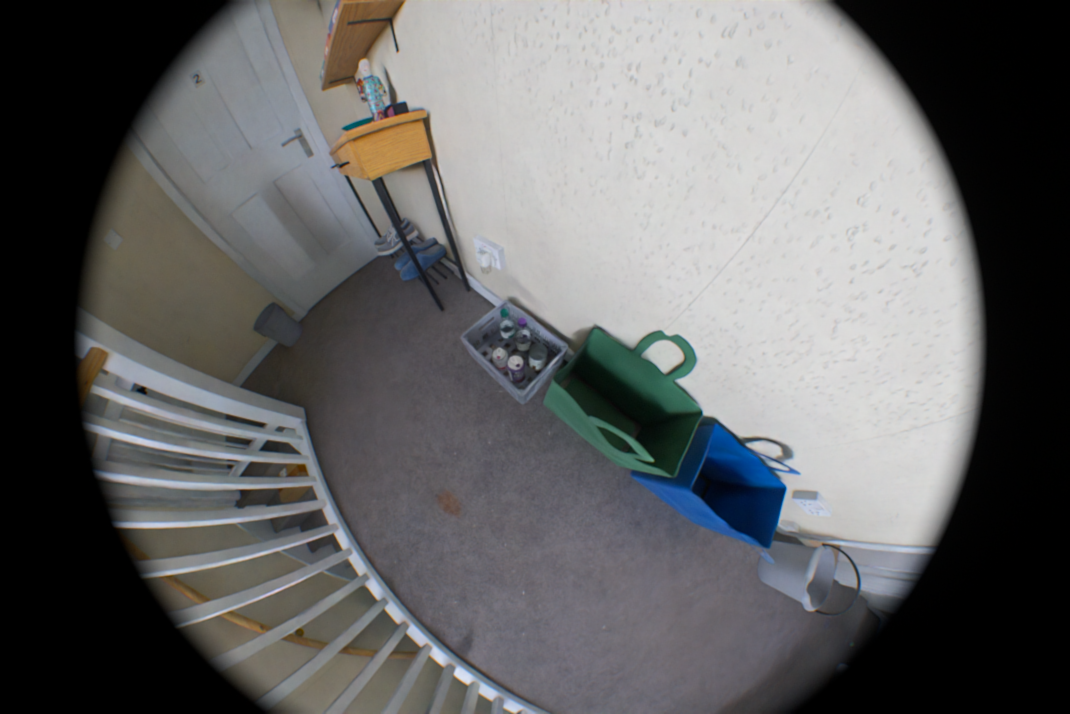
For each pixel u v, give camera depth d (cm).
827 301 11.2
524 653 25.3
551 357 84.6
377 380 78.8
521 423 71.9
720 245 20.6
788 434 23.8
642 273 34.7
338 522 43.4
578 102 18.6
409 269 82.2
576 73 15.0
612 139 20.7
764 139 8.2
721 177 14.8
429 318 96.6
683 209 21.5
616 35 8.4
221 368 53.2
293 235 69.7
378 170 37.2
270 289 70.9
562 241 43.8
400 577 38.5
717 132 11.4
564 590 39.9
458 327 93.7
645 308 39.8
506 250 62.4
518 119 26.1
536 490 59.5
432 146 45.2
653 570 40.7
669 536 46.9
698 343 34.2
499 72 19.2
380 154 34.4
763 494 31.5
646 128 16.6
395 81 28.6
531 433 70.0
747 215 15.3
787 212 11.0
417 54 19.4
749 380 28.0
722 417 39.0
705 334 31.7
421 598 35.1
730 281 22.5
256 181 36.1
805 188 7.9
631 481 59.6
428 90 28.1
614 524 51.9
